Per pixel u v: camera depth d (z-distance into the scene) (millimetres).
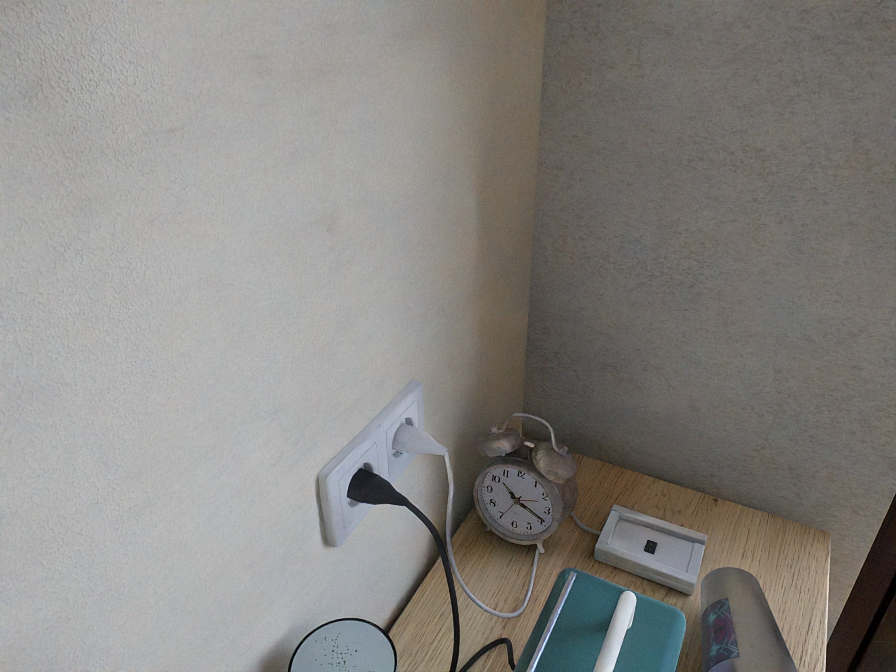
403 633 691
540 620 535
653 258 785
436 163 576
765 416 811
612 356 874
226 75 350
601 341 871
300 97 404
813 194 674
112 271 316
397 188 528
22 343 285
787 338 754
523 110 723
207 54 336
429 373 664
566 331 889
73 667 351
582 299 855
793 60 629
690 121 697
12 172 265
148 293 338
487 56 615
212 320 382
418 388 626
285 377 456
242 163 374
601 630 523
